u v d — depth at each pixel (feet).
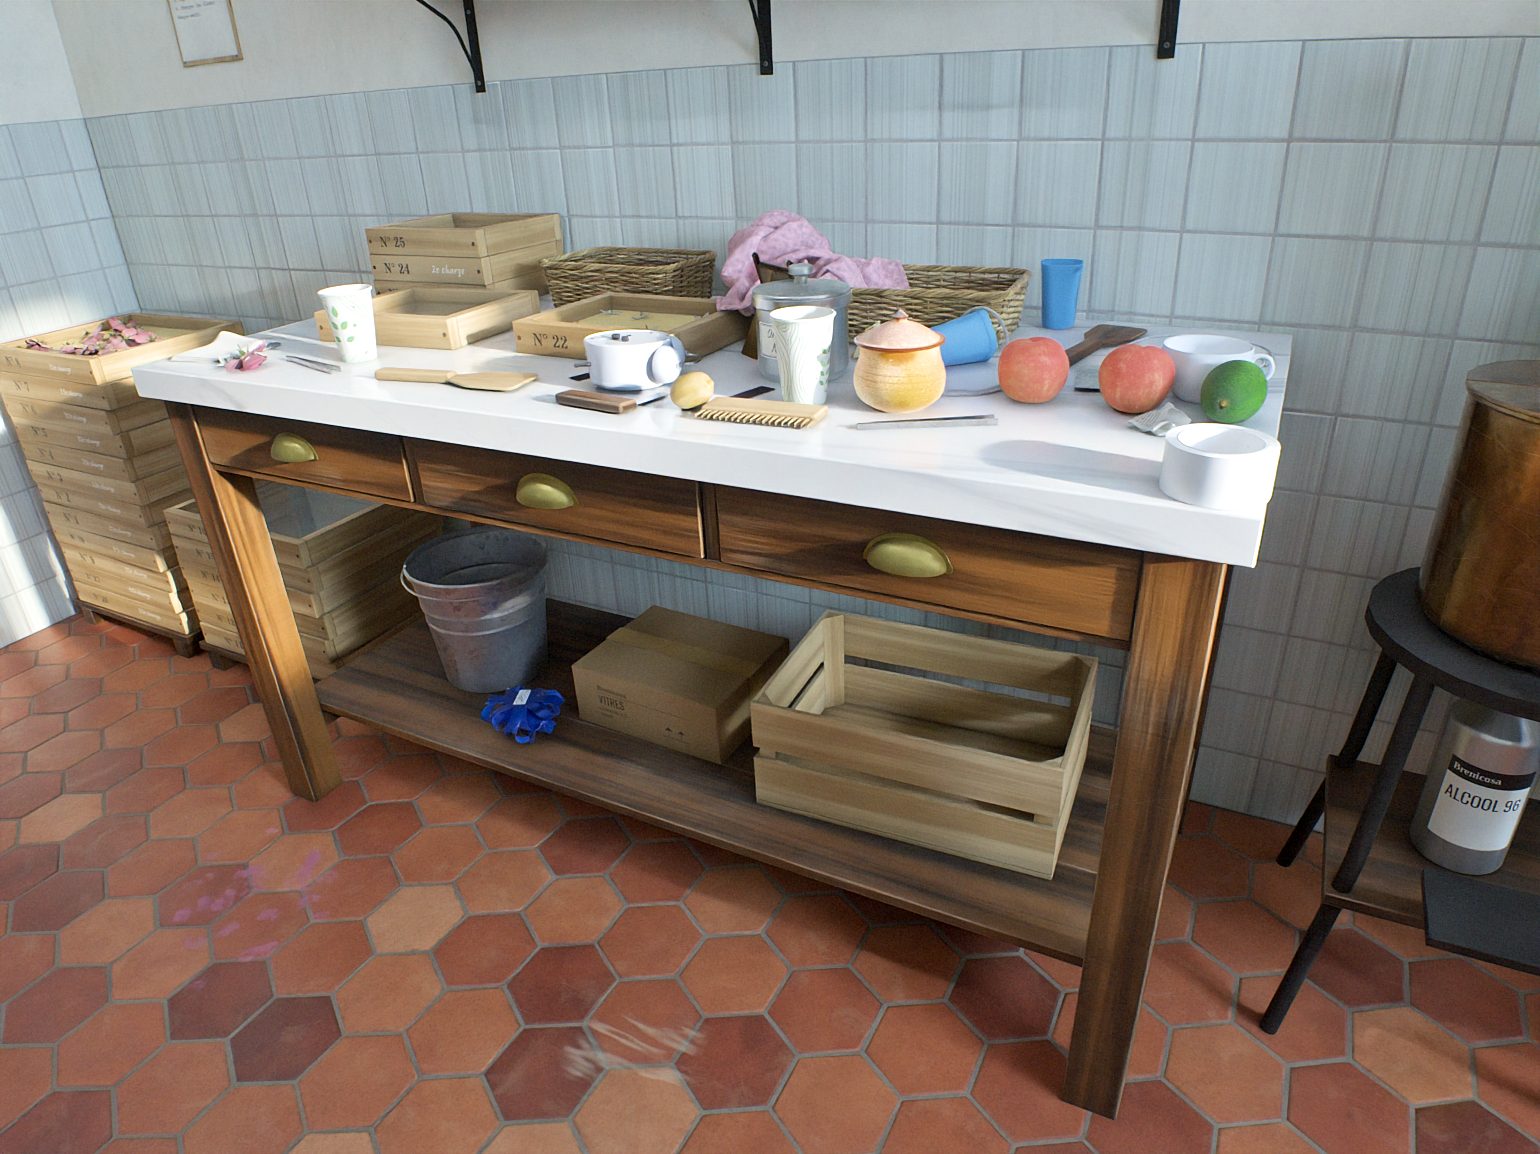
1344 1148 4.064
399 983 5.103
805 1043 4.691
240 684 7.852
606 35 5.786
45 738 7.255
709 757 5.628
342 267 7.635
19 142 7.963
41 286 8.335
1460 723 4.130
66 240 8.446
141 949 5.354
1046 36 4.721
